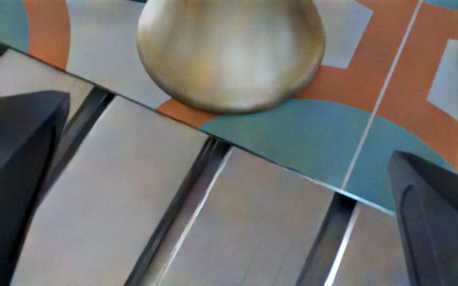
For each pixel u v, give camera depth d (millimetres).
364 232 202
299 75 223
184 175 212
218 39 205
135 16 247
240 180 211
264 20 202
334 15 249
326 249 211
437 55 239
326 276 206
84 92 230
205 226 202
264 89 218
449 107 226
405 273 195
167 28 218
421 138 219
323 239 213
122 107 226
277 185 211
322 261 209
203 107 220
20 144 84
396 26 246
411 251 110
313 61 228
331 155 214
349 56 238
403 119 223
